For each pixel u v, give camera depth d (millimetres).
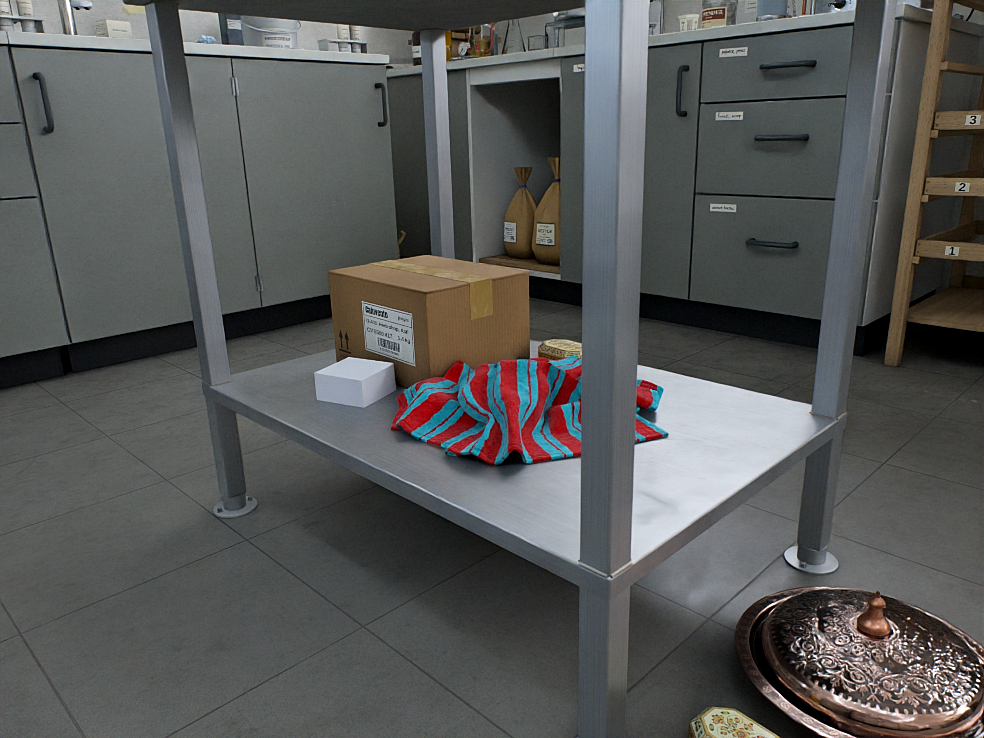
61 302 2031
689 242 2319
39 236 1945
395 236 2761
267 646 967
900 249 1923
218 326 1224
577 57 2455
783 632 851
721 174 2192
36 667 940
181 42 1097
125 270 2113
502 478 880
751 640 889
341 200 2567
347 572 1126
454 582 1094
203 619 1025
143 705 871
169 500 1368
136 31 2677
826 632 832
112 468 1509
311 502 1345
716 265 2272
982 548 1143
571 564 708
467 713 846
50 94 1900
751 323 2310
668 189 2328
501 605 1037
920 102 1815
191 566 1153
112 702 877
